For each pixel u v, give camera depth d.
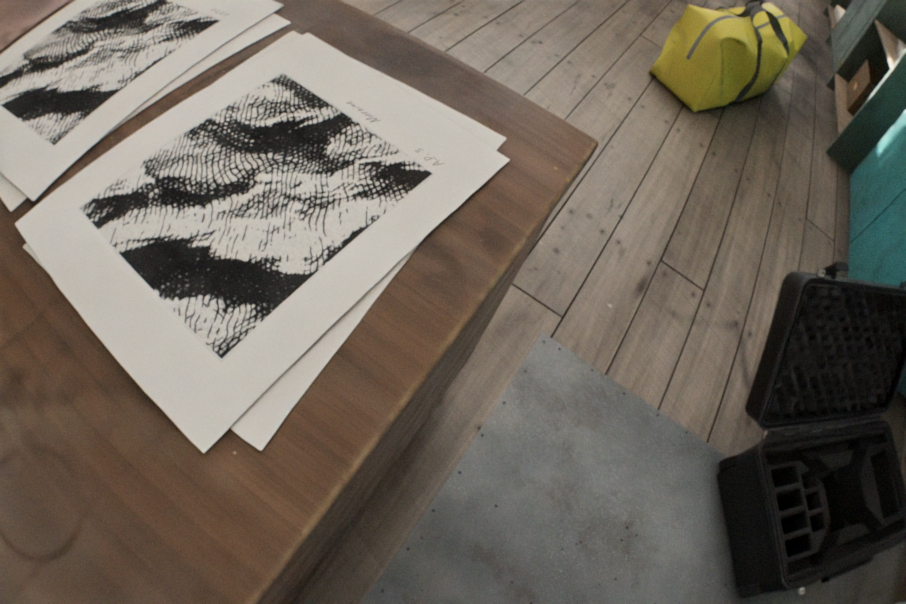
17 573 0.258
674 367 1.248
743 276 1.465
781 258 1.555
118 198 0.421
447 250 0.478
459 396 1.090
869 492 1.019
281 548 0.328
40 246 0.379
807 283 0.933
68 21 0.525
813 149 1.990
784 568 0.876
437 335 0.435
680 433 1.161
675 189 1.575
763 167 1.786
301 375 0.390
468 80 0.606
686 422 1.180
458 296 0.457
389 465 0.827
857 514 1.029
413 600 0.872
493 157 0.544
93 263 0.386
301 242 0.443
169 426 0.347
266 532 0.330
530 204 0.528
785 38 1.826
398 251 0.461
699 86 1.745
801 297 0.933
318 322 0.412
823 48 2.791
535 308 1.237
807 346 1.013
